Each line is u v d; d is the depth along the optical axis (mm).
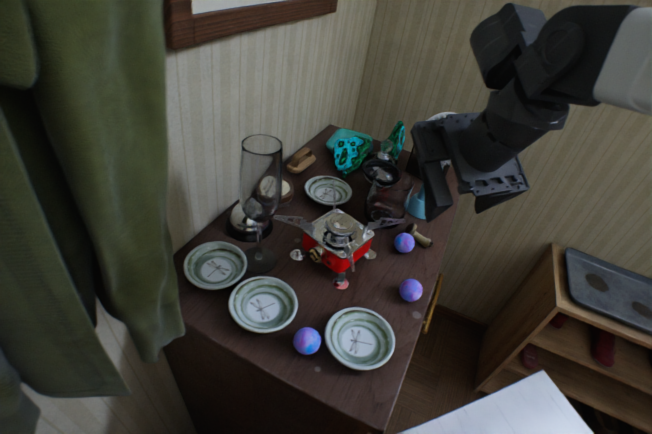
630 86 185
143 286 285
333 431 482
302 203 708
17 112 169
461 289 1392
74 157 185
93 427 514
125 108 205
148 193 250
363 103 1164
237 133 606
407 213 728
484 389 1204
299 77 733
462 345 1399
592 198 980
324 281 561
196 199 569
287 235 631
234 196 680
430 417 1151
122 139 213
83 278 265
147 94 214
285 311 495
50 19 139
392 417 1139
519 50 282
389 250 635
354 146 813
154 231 268
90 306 294
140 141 229
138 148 229
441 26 931
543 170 1009
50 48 144
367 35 1012
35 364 233
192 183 544
